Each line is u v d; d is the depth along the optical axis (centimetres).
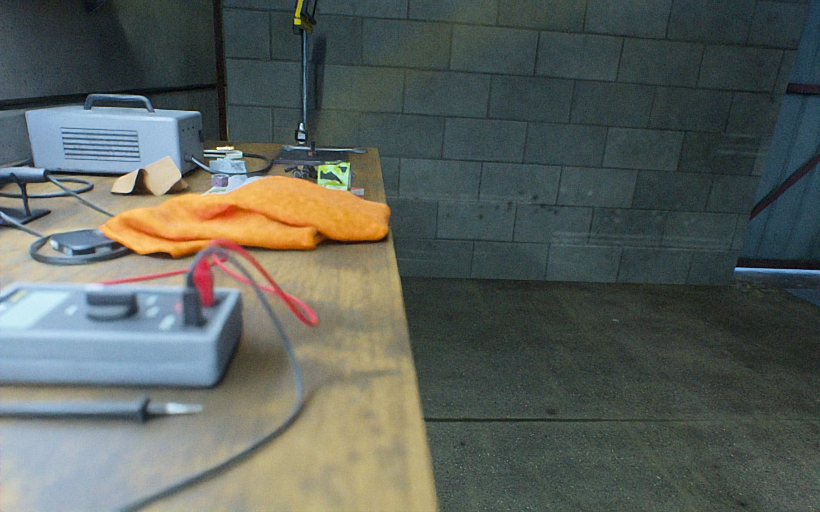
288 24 261.7
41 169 66.2
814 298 315.0
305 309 47.6
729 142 297.4
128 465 28.3
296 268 57.8
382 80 273.9
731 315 285.4
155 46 176.4
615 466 166.2
